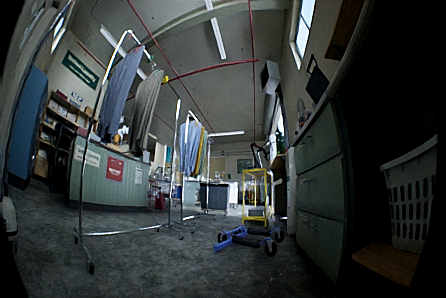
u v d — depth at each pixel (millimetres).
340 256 295
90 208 1244
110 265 503
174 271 727
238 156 8775
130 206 2122
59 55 1126
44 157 984
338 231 357
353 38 191
